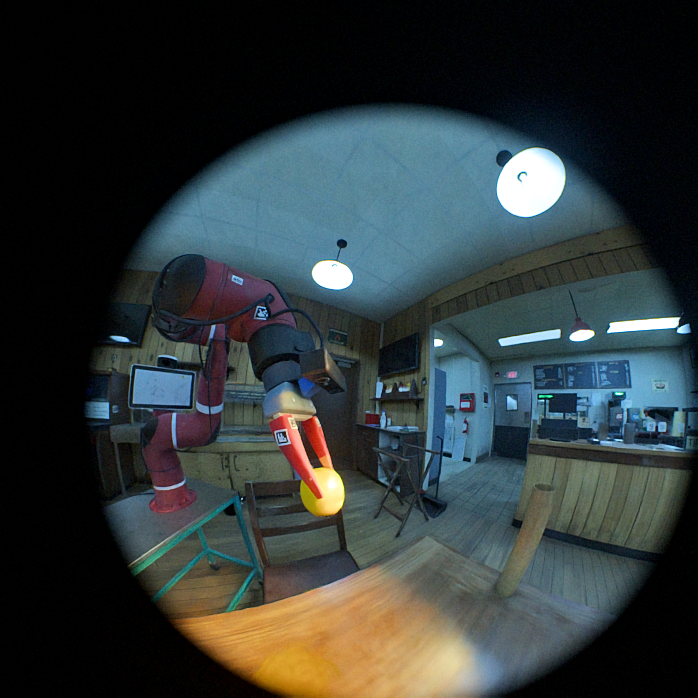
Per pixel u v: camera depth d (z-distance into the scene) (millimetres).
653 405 955
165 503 234
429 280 1791
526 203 370
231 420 1587
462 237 1047
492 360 3981
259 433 1414
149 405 232
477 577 248
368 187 624
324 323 2386
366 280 1850
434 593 223
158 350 828
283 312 170
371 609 186
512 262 1126
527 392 3299
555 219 508
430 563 314
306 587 362
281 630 105
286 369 181
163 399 281
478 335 2751
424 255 1373
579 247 562
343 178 528
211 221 478
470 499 1844
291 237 1005
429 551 359
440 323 2055
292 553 845
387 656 96
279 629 105
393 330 2796
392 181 577
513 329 2254
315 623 137
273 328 170
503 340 2652
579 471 800
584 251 542
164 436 248
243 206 505
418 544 391
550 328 1871
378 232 1093
